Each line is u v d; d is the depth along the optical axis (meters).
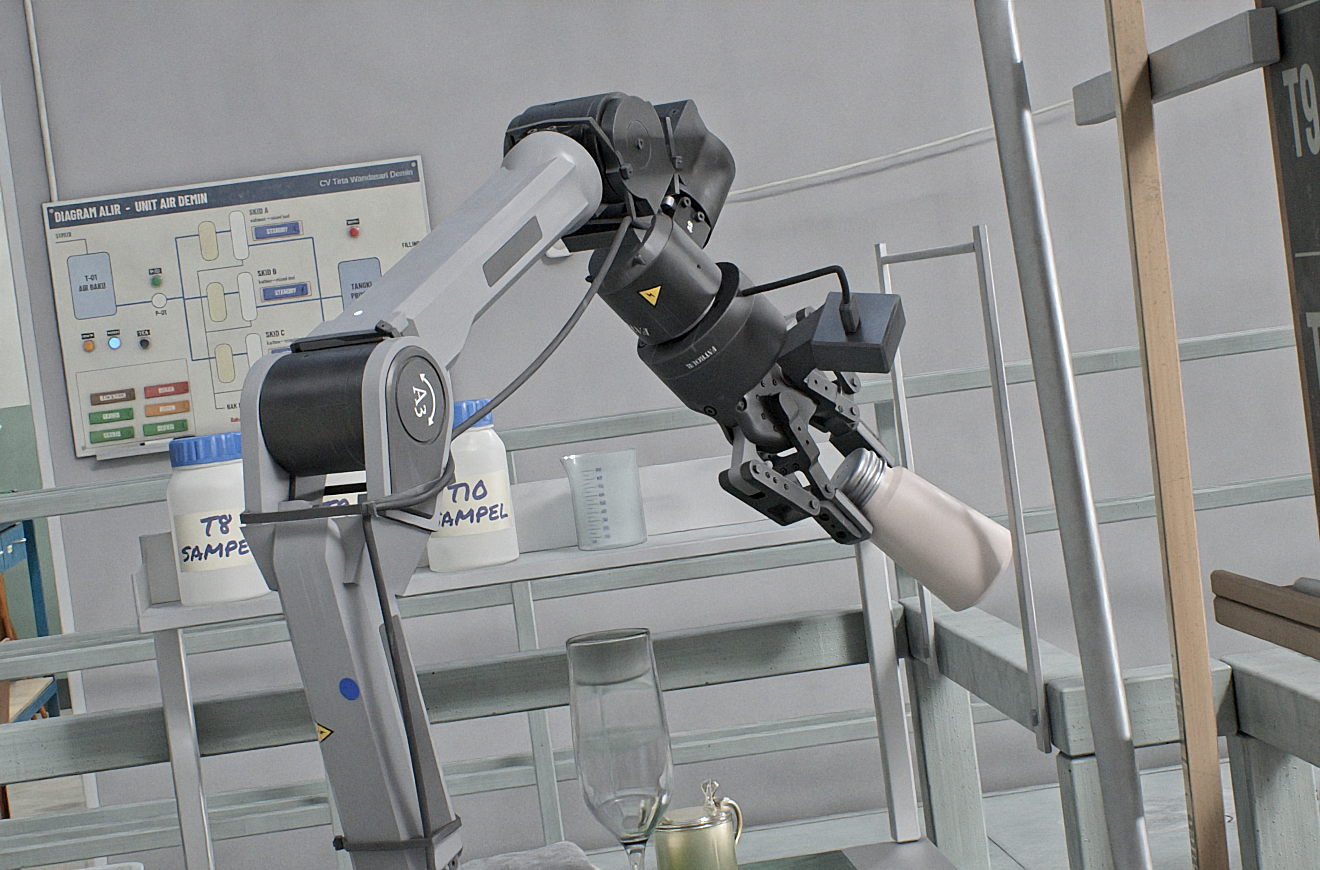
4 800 8.376
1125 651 7.662
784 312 7.570
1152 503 6.318
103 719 2.268
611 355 7.541
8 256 12.304
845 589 7.604
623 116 1.671
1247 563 7.679
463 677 2.287
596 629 7.560
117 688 7.475
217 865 7.507
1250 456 7.671
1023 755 7.651
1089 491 1.580
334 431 1.460
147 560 2.256
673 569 6.281
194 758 2.246
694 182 1.752
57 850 6.085
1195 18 7.626
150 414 7.433
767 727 6.453
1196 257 7.645
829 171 7.500
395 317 1.490
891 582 7.612
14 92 7.412
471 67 7.493
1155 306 1.697
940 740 2.316
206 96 7.447
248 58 7.452
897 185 7.582
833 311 1.733
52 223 7.406
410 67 7.482
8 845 6.243
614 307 1.737
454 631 7.533
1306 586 1.426
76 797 9.756
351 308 1.524
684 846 2.165
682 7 7.528
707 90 7.539
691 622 7.577
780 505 1.785
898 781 2.286
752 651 2.303
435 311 1.519
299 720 2.279
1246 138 7.645
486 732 7.547
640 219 1.701
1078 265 7.623
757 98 7.549
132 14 7.427
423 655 7.529
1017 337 7.617
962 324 7.605
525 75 7.504
